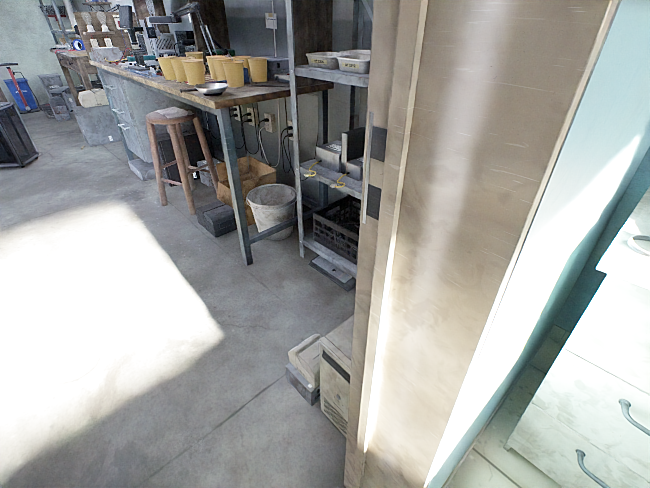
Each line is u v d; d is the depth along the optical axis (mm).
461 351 428
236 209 1630
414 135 358
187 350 1363
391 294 487
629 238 687
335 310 1544
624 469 766
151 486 971
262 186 2064
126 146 2891
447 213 365
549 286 668
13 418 1136
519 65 264
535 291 548
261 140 2395
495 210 324
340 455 1037
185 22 2659
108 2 3672
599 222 864
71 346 1382
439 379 480
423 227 396
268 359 1326
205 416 1139
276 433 1092
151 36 2238
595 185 515
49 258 1881
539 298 634
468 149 320
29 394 1208
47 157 3214
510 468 1006
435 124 335
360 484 848
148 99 2485
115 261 1856
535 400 872
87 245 1986
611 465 785
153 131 2122
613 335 675
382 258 455
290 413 1147
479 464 1015
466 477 987
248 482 978
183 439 1078
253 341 1400
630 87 376
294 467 1010
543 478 984
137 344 1389
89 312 1539
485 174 317
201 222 2132
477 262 360
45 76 4771
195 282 1709
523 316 578
